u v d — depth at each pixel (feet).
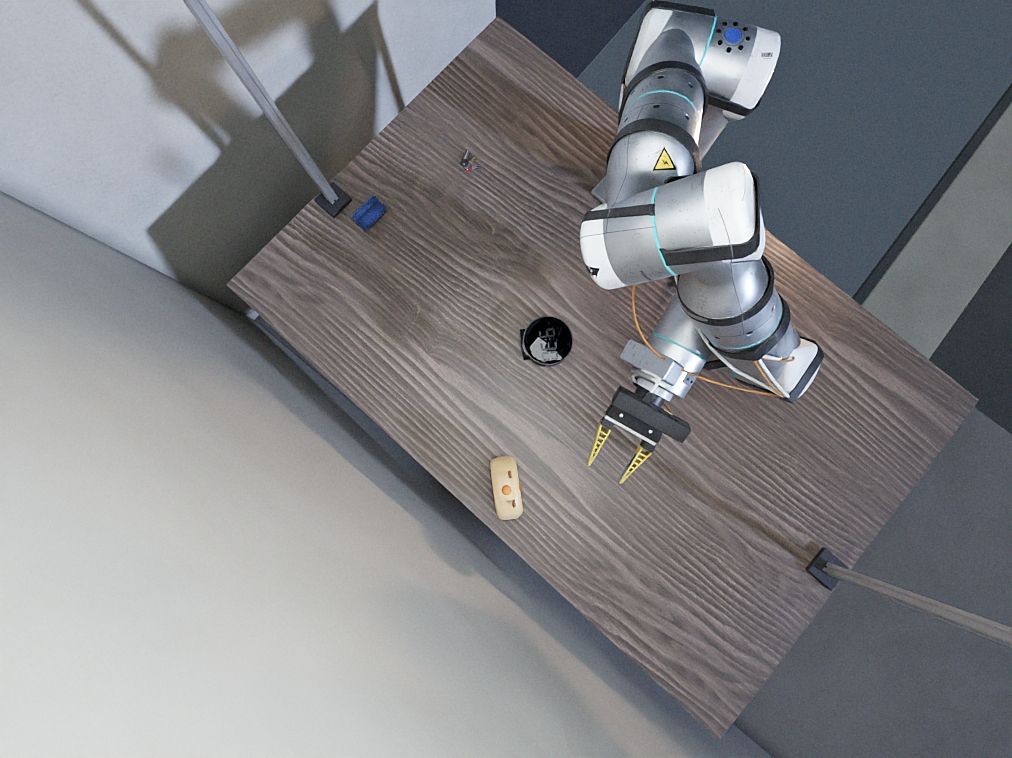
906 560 6.006
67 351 1.917
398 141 3.822
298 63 4.386
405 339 3.608
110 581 1.106
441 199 3.757
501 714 1.880
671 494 3.461
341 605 1.733
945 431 3.526
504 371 3.577
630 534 3.423
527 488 3.464
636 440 3.512
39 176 3.315
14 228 2.734
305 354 3.591
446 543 3.511
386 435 5.891
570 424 3.526
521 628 3.027
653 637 3.332
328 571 1.883
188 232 4.622
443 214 3.741
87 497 1.288
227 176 4.564
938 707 5.781
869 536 3.425
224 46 2.267
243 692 1.103
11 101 2.936
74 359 1.901
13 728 0.741
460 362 3.586
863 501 3.457
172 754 0.874
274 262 3.686
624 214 1.812
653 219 1.744
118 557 1.185
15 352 1.645
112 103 3.384
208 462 1.956
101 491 1.348
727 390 3.562
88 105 3.275
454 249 3.703
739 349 2.240
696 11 2.382
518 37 3.947
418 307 3.641
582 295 3.657
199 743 0.927
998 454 6.184
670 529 3.428
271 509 1.993
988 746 5.725
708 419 3.533
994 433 6.219
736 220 1.603
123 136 3.585
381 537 2.643
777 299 2.111
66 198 3.546
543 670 2.650
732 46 2.351
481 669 2.102
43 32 2.849
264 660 1.235
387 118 5.903
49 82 3.024
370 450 4.441
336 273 3.675
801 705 5.780
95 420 1.634
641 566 3.394
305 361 6.325
